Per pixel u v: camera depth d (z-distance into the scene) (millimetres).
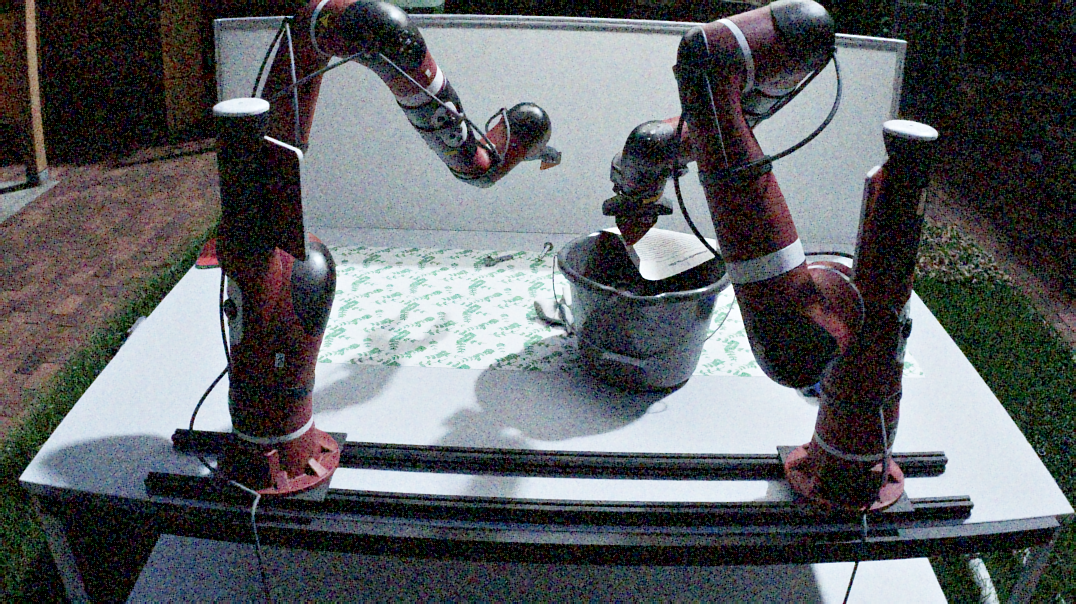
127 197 5055
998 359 3372
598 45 2374
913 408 1740
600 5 11371
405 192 2548
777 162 2492
